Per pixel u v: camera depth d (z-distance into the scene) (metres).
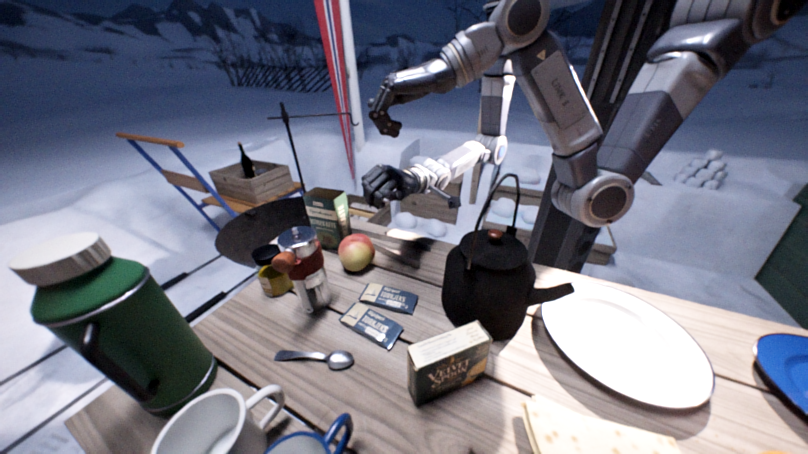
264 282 0.487
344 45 1.822
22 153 2.487
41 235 1.208
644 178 1.661
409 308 0.468
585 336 0.414
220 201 1.335
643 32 0.531
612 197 0.391
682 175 1.580
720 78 0.349
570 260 0.814
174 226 1.627
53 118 4.397
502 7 0.308
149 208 1.529
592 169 0.388
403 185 0.480
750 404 0.330
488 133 0.793
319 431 0.332
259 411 0.339
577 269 0.873
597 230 0.797
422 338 0.424
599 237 1.593
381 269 0.573
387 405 0.341
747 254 1.450
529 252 0.957
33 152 2.505
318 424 0.324
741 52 0.333
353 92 1.973
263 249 0.490
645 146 0.374
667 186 1.561
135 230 1.473
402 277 0.549
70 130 3.621
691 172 1.543
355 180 2.307
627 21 0.547
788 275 1.308
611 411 0.328
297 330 0.444
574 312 0.455
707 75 0.334
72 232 1.285
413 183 0.521
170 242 1.604
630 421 0.318
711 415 0.321
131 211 1.465
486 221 1.800
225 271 1.663
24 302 1.161
